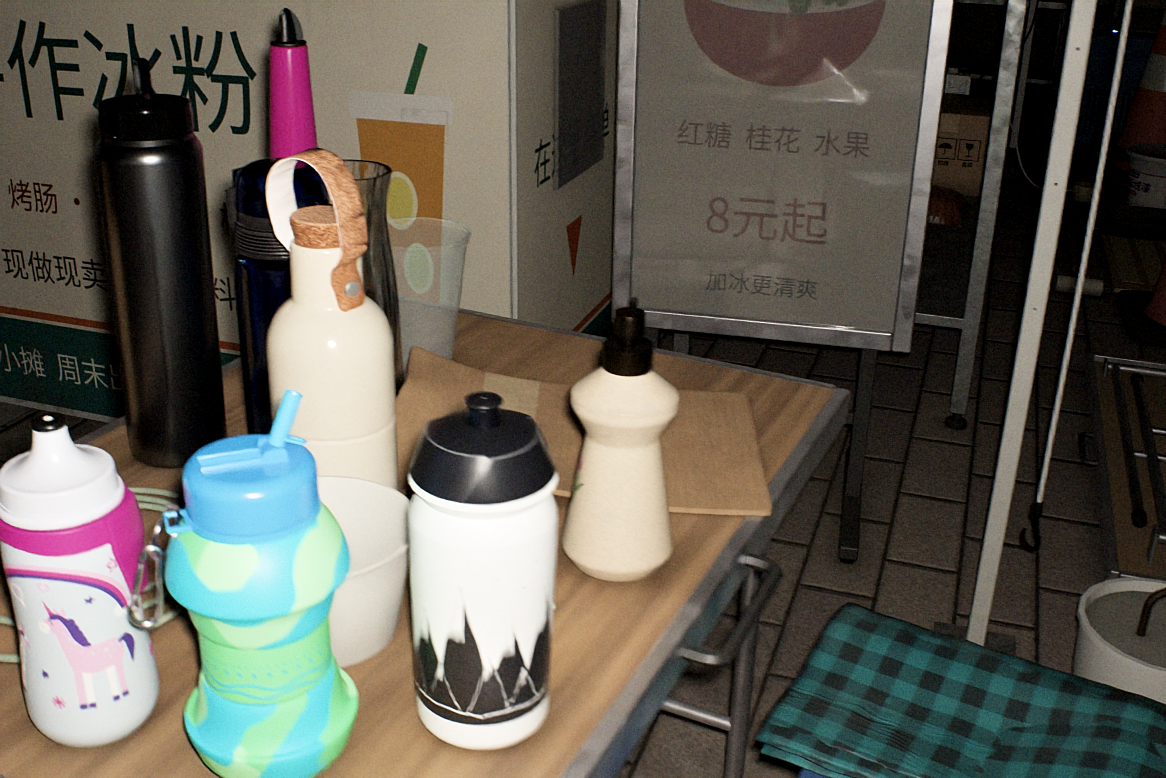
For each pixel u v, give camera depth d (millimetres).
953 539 1869
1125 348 2621
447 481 556
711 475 898
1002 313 2814
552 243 1887
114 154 791
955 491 2012
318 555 538
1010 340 2655
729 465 914
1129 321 2718
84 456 573
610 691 666
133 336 842
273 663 549
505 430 569
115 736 606
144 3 1784
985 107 2974
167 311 835
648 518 752
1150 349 2618
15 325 2128
